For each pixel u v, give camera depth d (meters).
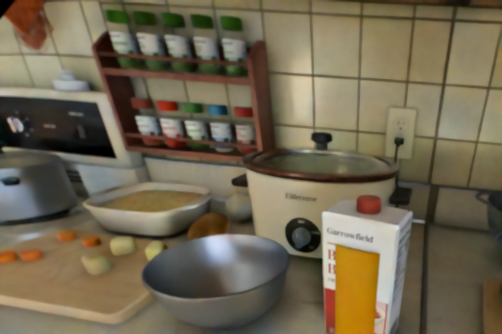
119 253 0.595
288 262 0.467
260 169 0.565
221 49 0.736
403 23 0.666
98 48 0.720
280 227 0.615
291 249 0.634
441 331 0.494
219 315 0.406
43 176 0.746
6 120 0.850
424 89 0.722
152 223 0.677
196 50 0.703
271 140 0.816
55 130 0.844
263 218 0.627
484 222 0.851
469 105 0.725
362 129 0.786
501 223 0.617
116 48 0.722
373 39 0.688
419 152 0.794
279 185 0.570
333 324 0.458
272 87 0.767
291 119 0.798
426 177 0.824
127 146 0.823
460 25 0.654
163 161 0.897
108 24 0.750
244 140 0.786
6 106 0.829
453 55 0.681
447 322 0.514
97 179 0.914
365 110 0.763
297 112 0.788
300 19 0.689
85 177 0.917
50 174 0.760
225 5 0.697
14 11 0.591
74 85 0.780
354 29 0.684
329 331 0.468
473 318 0.527
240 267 0.553
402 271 0.425
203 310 0.394
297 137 0.820
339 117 0.780
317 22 0.687
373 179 0.566
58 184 0.781
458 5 0.646
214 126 0.779
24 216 0.741
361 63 0.714
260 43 0.702
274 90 0.769
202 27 0.708
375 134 0.788
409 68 0.709
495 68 0.682
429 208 0.875
